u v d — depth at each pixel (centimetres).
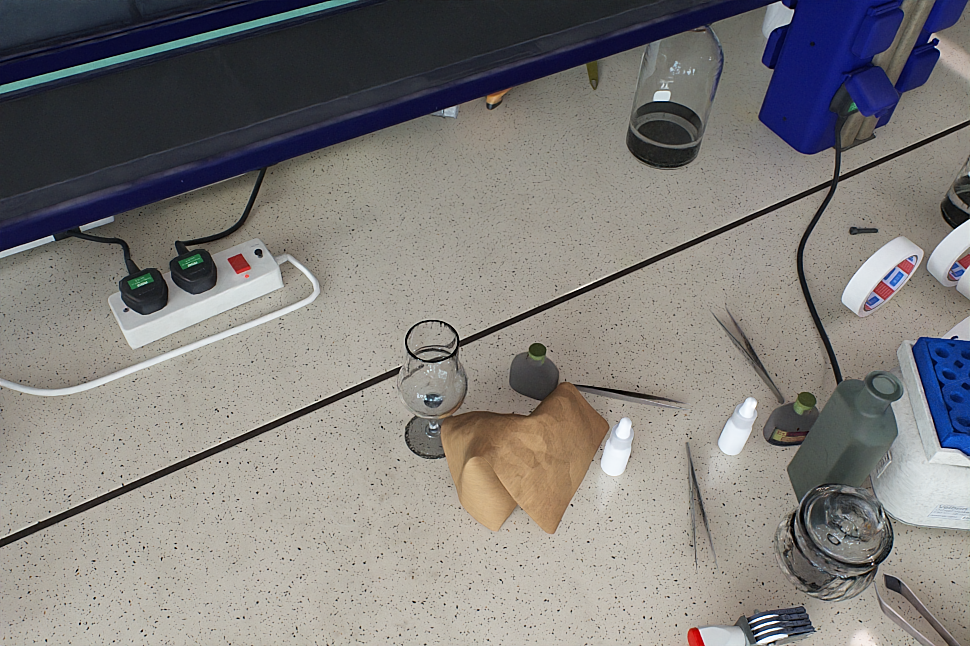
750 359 95.3
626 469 86.6
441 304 99.4
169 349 93.6
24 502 81.5
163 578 77.4
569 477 83.3
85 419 87.6
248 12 66.8
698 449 88.4
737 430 85.2
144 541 79.5
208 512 81.7
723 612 77.6
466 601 77.2
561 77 128.8
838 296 102.9
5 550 78.4
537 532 81.8
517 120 121.8
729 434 85.9
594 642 75.4
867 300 101.2
